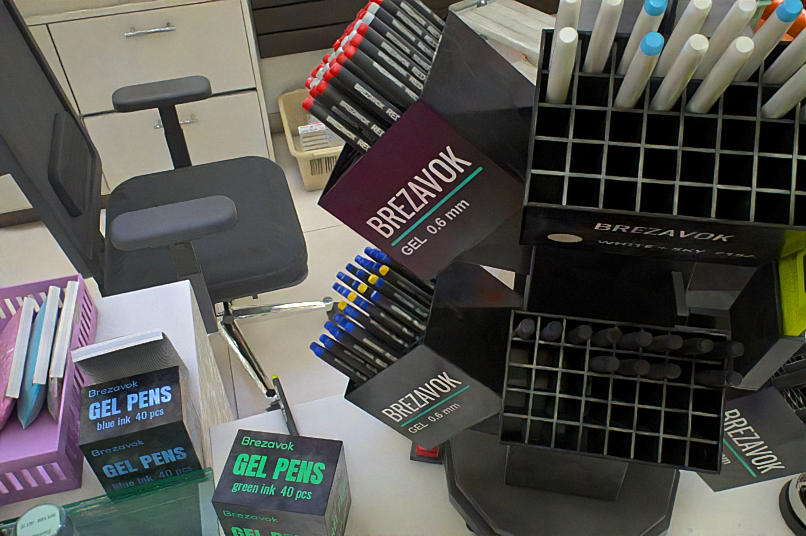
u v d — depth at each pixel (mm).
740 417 558
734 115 345
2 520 771
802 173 325
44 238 2492
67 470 772
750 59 296
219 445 799
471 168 448
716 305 617
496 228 477
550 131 359
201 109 2415
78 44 2166
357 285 641
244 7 2235
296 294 2245
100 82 2259
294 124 2910
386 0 477
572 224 339
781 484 744
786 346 370
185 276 1491
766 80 317
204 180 1853
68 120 1619
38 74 1607
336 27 2739
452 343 592
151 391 758
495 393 595
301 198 2626
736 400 546
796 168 320
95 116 2335
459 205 470
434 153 446
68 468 771
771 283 383
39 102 1551
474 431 755
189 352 944
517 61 2243
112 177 2484
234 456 660
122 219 1411
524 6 2011
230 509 631
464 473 718
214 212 1420
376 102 436
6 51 1451
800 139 327
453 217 477
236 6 2227
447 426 639
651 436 454
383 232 498
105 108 2318
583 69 332
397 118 441
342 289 672
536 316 454
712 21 416
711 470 419
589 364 456
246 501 626
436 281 623
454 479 732
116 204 1803
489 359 612
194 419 813
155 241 1389
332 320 2117
